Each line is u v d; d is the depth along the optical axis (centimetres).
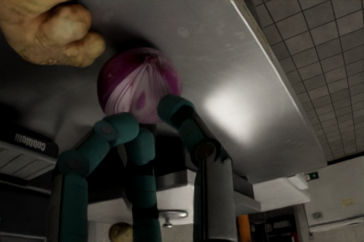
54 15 16.4
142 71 19.8
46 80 25.8
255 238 786.7
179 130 16.4
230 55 24.6
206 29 21.6
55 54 18.7
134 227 17.7
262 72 27.0
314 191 331.4
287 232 734.1
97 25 20.4
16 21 15.2
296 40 143.9
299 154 48.8
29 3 14.0
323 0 119.2
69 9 16.4
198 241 11.7
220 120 35.4
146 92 21.5
